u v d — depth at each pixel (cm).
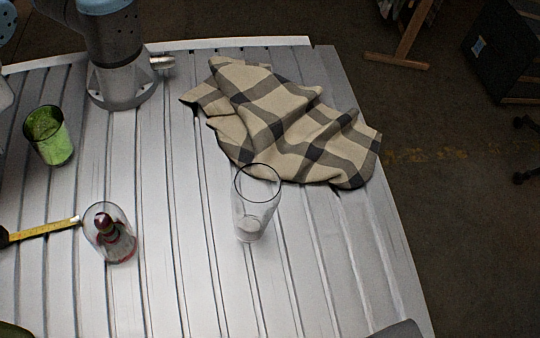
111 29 47.0
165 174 54.8
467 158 172.1
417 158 166.9
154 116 59.6
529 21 161.2
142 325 43.6
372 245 53.9
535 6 175.4
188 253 49.5
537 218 161.2
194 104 63.5
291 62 70.1
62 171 52.3
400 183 158.6
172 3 199.1
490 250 148.4
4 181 49.6
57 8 47.1
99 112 58.6
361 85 184.7
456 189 161.7
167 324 44.3
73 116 57.5
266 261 50.6
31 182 50.4
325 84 68.5
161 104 61.0
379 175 60.2
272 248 51.6
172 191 54.9
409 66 197.7
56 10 47.4
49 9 48.2
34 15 183.7
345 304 49.0
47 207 49.8
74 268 46.2
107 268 47.6
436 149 171.5
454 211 155.7
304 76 68.7
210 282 48.0
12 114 55.8
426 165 165.8
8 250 44.6
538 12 171.7
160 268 47.8
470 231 151.8
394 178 159.5
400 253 53.8
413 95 187.5
